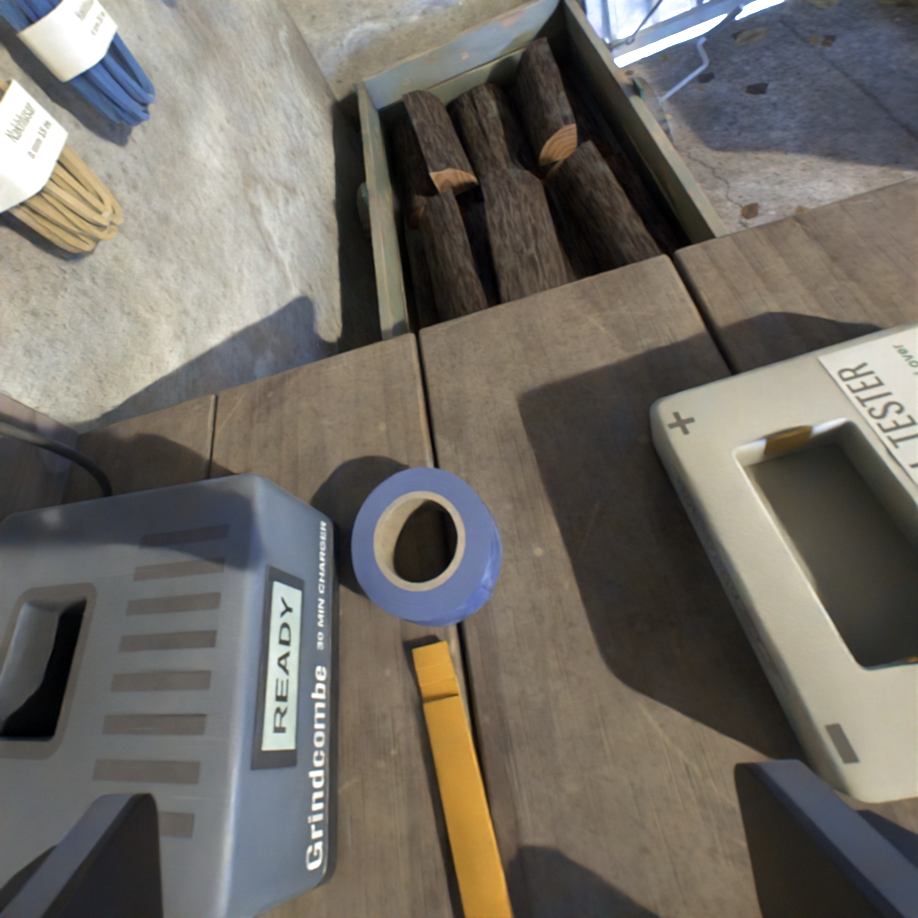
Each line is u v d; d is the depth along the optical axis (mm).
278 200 942
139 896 71
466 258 924
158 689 189
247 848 162
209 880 153
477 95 1285
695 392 211
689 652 195
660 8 1477
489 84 1297
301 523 238
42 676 233
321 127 1327
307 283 950
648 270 281
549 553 231
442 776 202
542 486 247
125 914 68
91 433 395
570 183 971
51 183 363
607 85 1055
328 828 201
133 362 505
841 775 145
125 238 547
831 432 192
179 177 673
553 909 175
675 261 282
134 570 220
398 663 232
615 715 194
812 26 1329
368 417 305
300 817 188
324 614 237
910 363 186
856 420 184
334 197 1251
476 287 883
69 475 381
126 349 502
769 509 198
